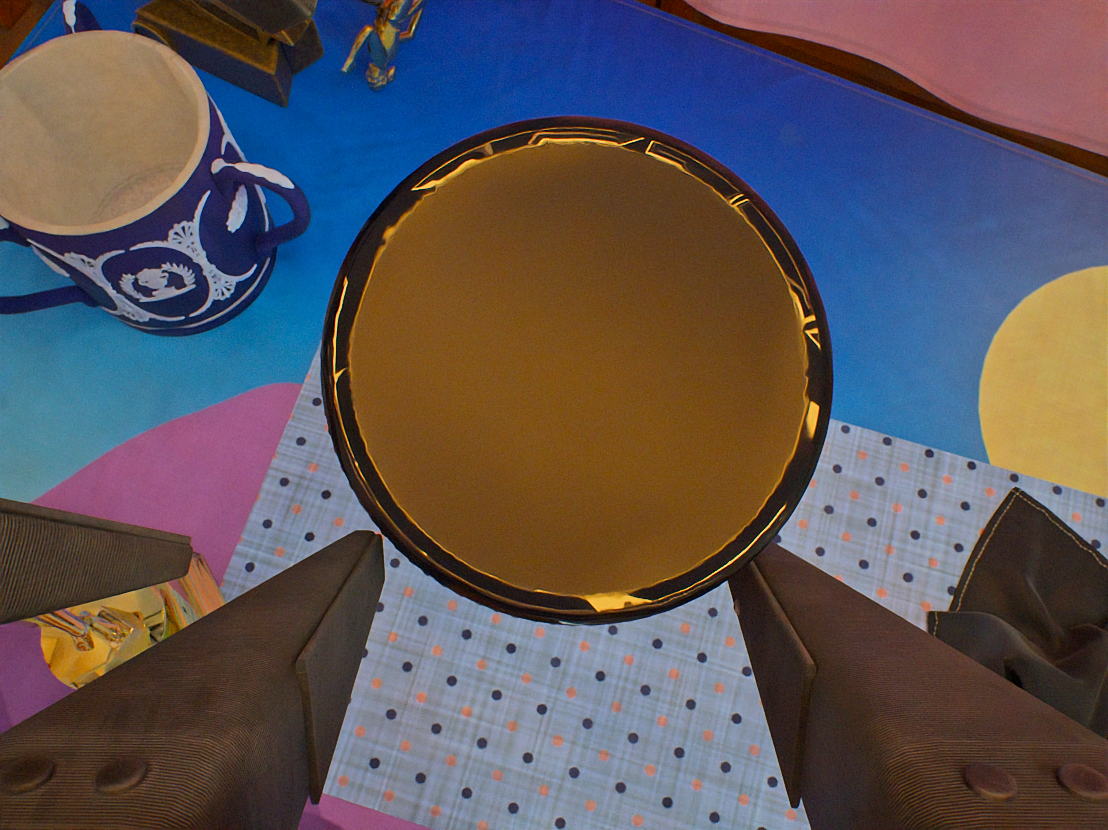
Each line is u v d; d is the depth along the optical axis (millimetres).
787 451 124
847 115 606
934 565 511
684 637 495
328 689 113
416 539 117
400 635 492
